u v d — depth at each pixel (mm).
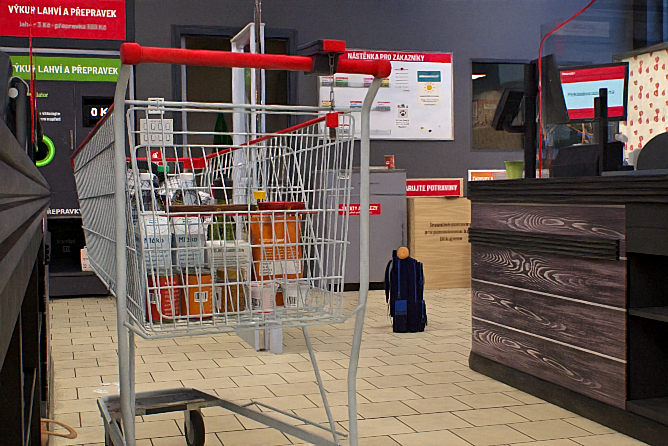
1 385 1068
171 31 6999
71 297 6953
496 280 3753
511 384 3620
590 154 3218
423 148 7643
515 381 3582
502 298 3706
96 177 2304
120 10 6882
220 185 2219
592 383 3093
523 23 7881
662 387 2956
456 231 7258
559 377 3296
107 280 2408
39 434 2039
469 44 7738
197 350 4551
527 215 3495
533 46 7915
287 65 1910
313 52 1918
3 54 3406
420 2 7596
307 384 3718
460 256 7275
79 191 2675
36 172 1094
